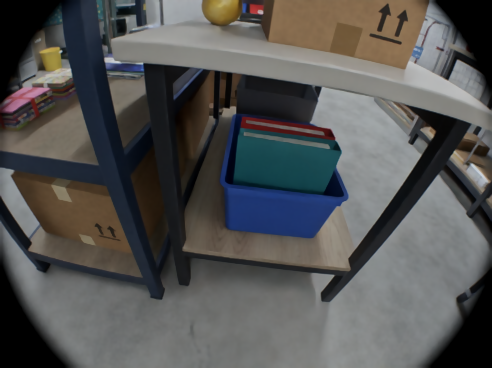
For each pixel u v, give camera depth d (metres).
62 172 0.397
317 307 0.780
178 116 0.981
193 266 0.846
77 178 0.404
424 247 1.043
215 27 0.466
